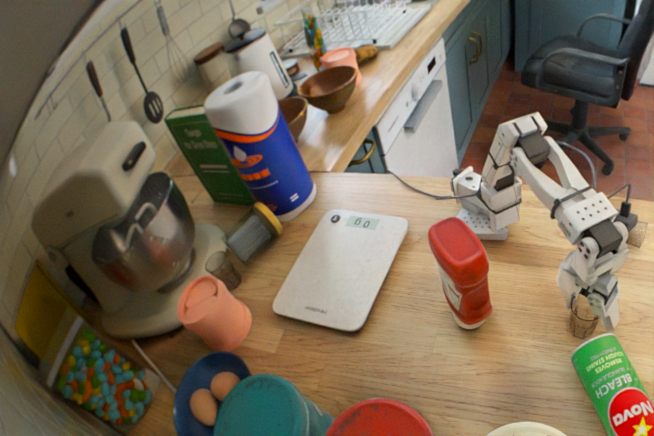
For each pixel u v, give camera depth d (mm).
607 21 2207
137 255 421
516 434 362
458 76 1583
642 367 552
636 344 570
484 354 555
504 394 528
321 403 508
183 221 497
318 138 797
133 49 500
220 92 466
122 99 544
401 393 522
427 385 529
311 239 626
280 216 659
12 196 201
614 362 483
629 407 456
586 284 471
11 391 83
